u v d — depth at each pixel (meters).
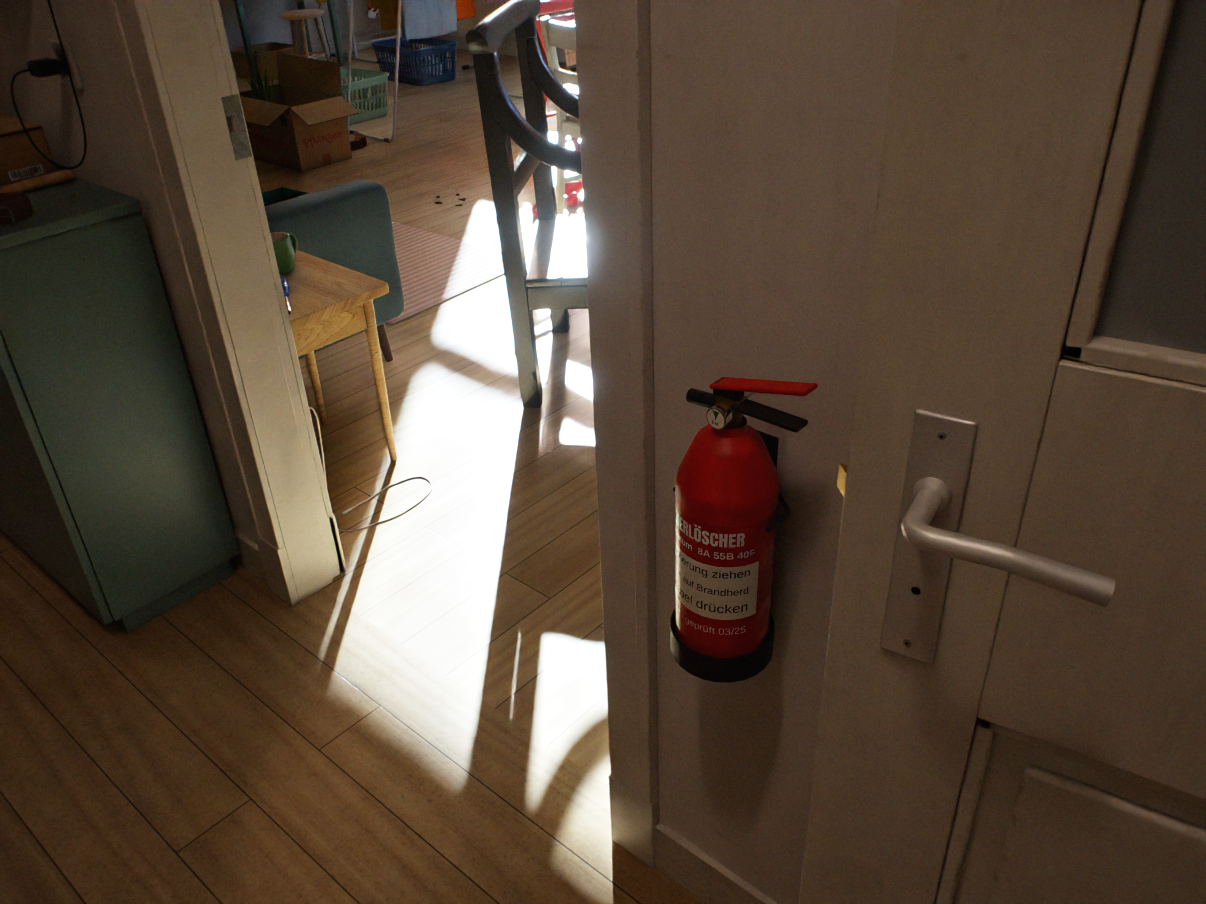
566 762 1.811
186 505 2.144
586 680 1.986
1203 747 0.658
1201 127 0.511
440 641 2.101
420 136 5.806
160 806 1.763
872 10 0.805
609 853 1.645
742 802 1.400
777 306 0.994
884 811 0.846
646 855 1.610
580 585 2.241
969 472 0.653
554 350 3.285
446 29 5.783
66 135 2.001
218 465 2.208
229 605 2.230
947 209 0.580
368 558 2.358
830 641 0.788
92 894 1.618
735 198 0.973
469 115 6.212
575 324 3.455
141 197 1.887
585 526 2.433
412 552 2.371
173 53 1.633
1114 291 0.570
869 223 0.887
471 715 1.919
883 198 0.597
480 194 4.791
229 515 2.236
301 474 2.116
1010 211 0.562
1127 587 0.633
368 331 2.510
